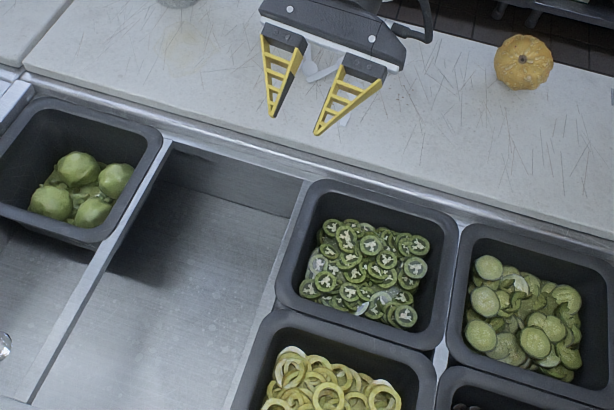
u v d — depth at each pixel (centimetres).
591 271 55.6
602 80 66.2
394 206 57.3
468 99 62.7
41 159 63.5
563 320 54.8
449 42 67.8
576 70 66.8
